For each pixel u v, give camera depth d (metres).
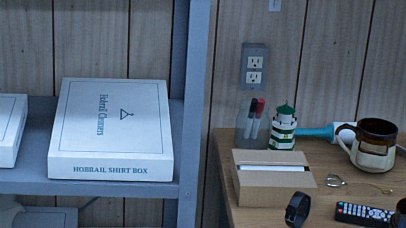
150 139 1.593
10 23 1.846
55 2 1.822
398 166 1.763
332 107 1.913
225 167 1.749
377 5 1.804
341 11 1.812
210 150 1.971
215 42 1.854
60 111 1.704
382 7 1.806
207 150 1.973
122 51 1.868
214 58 1.870
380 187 1.681
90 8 1.826
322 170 1.743
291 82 1.889
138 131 1.624
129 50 1.866
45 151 1.653
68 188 1.545
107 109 1.716
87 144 1.570
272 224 1.549
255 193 1.592
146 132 1.621
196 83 1.442
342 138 1.828
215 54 1.865
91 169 1.535
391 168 1.755
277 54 1.860
